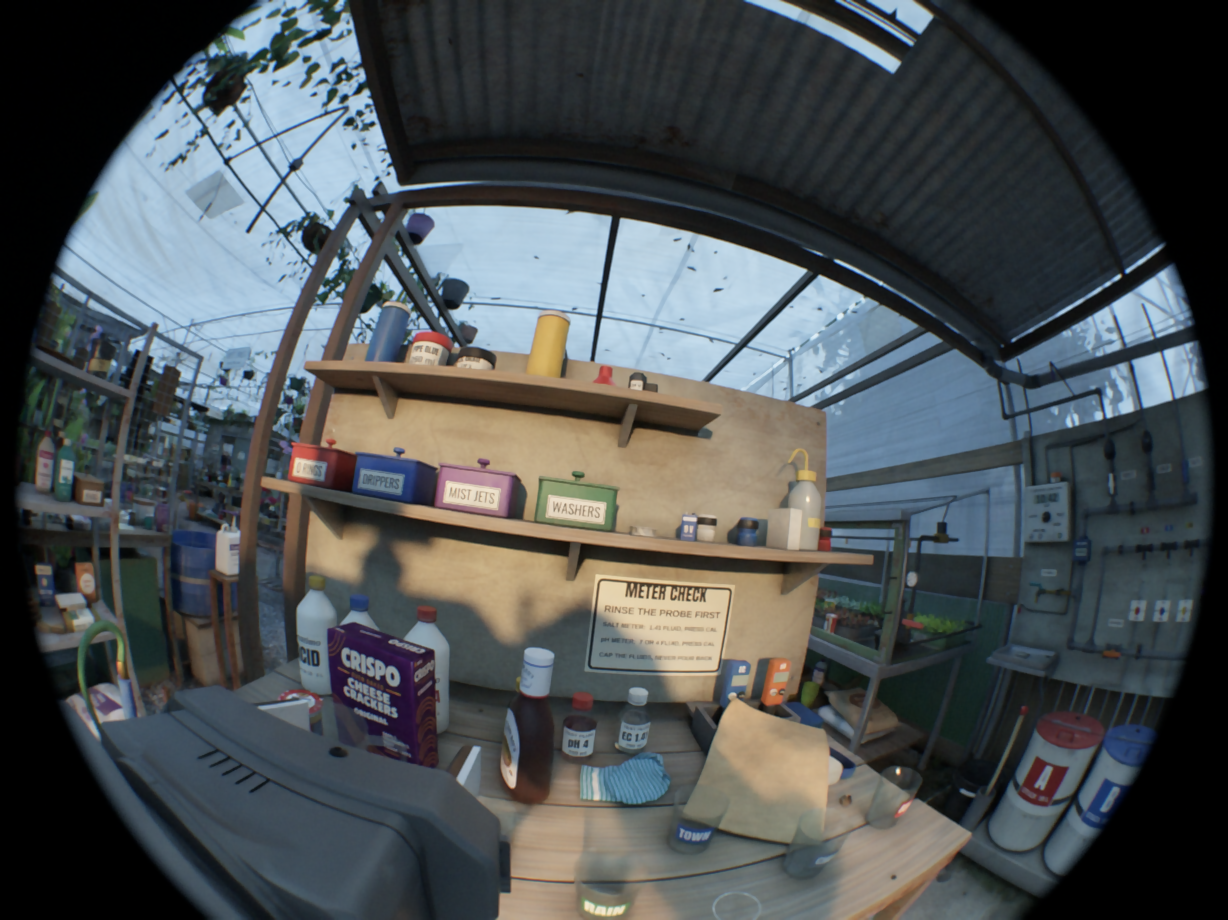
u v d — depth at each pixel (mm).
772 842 292
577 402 666
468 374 583
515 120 713
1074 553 602
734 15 307
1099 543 504
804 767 395
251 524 742
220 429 6886
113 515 349
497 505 564
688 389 768
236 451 6911
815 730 505
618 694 682
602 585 703
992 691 952
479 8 290
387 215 807
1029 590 874
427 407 695
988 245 683
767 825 319
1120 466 405
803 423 798
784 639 738
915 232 822
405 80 481
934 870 139
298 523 699
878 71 320
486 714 604
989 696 955
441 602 659
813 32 286
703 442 760
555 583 693
